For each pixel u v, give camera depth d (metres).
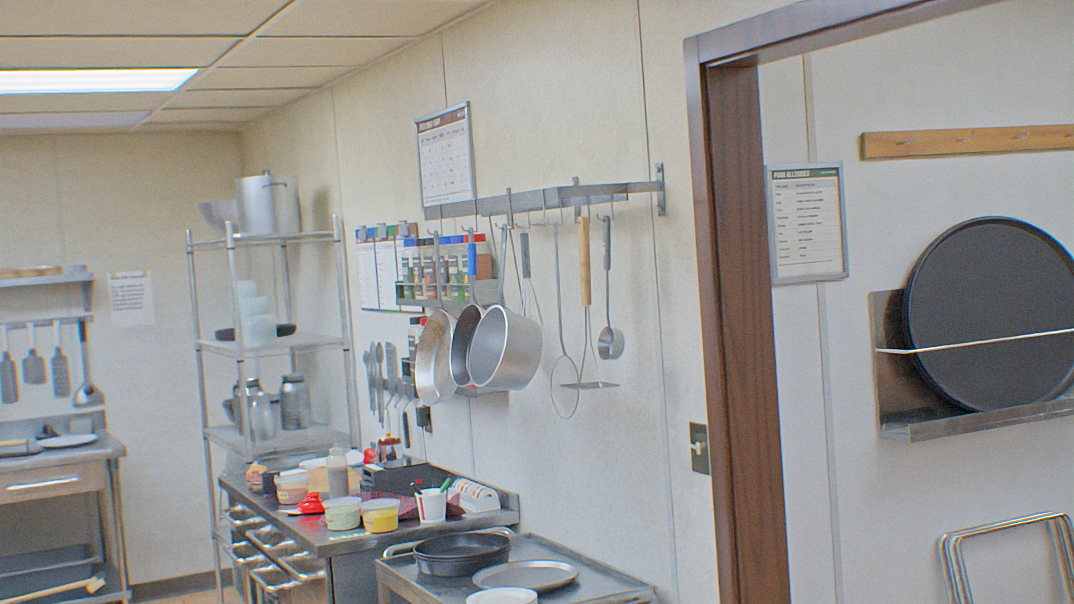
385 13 3.681
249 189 5.088
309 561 3.693
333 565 3.538
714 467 2.749
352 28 3.873
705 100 2.672
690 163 2.726
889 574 3.495
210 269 6.613
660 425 2.976
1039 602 3.737
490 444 3.930
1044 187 3.713
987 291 3.573
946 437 3.573
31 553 6.123
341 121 5.027
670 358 2.907
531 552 3.454
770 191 3.286
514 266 3.647
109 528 6.424
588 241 2.984
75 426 6.114
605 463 3.245
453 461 4.236
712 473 2.758
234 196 6.658
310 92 5.322
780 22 2.399
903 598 3.518
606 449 3.233
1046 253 3.683
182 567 6.582
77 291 6.337
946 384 3.473
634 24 2.912
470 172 3.843
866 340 3.446
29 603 5.666
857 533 3.446
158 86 4.848
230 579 6.683
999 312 3.582
